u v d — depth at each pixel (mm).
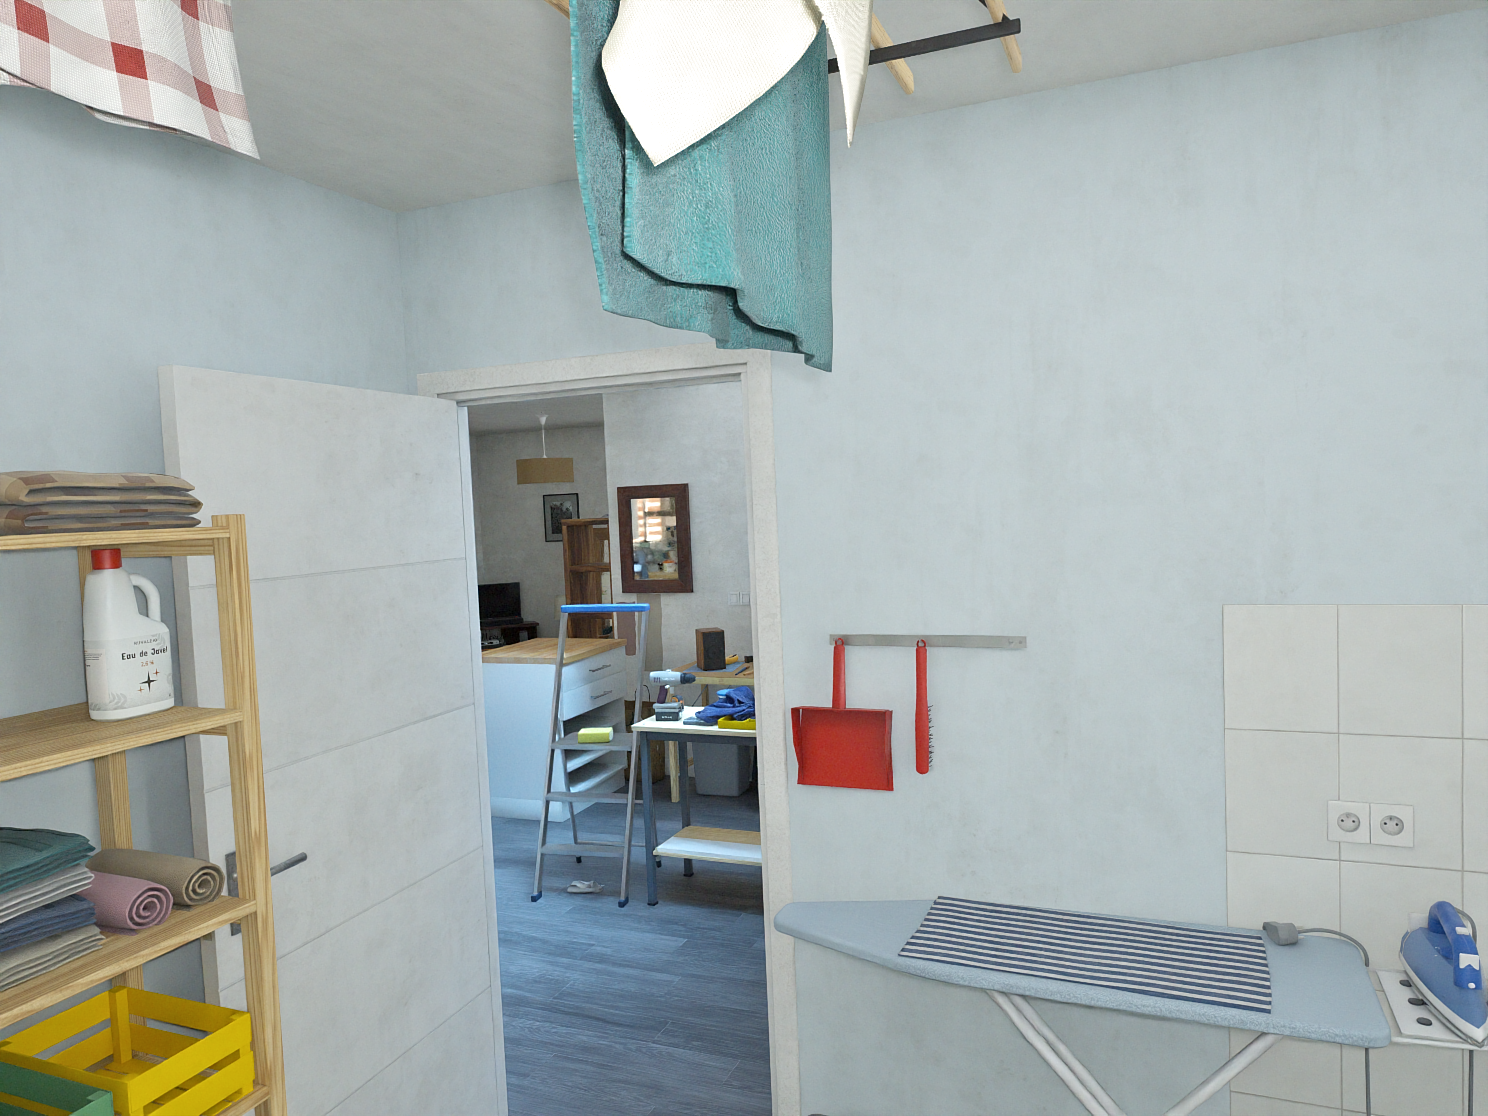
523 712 5778
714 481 6391
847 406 2310
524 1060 3262
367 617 2386
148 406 2080
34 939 1528
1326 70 1908
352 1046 2316
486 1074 2784
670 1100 3009
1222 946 1924
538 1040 3382
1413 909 1946
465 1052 2700
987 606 2220
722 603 6428
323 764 2249
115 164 2023
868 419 2293
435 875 2599
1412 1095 1969
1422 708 1917
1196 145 2001
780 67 508
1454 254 1852
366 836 2370
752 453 2395
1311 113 1922
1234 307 1995
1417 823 1933
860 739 2335
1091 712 2152
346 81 1917
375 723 2405
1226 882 2071
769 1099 2993
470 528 2820
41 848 1563
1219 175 1989
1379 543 1929
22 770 1446
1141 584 2096
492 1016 2878
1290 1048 2046
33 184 1877
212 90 680
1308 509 1970
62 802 1907
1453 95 1836
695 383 2498
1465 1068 1931
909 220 2227
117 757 1947
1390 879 1957
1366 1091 1910
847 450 2317
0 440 1817
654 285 718
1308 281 1943
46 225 1897
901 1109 2379
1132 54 1945
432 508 2615
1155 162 2031
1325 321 1937
